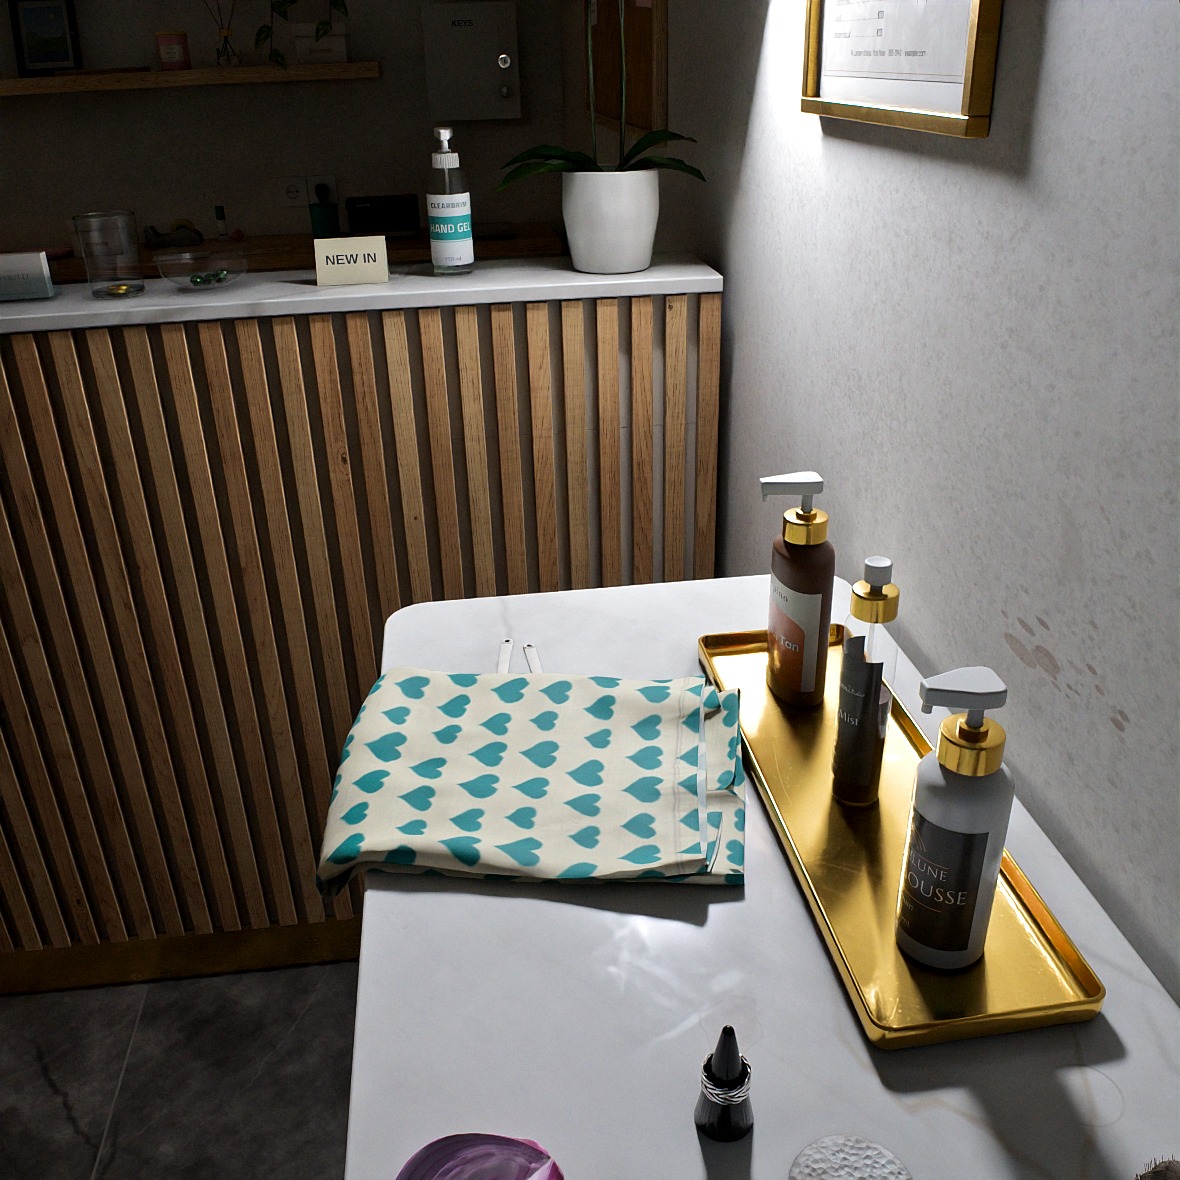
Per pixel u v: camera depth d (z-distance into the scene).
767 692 0.858
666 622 0.972
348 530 1.465
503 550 1.528
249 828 1.665
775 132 1.186
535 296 1.357
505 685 0.852
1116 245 0.594
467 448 1.436
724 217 1.435
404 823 0.711
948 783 0.550
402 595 1.537
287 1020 1.704
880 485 0.972
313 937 1.785
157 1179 1.456
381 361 1.389
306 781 1.653
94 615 1.469
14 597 1.442
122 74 2.731
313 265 2.858
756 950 0.617
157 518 1.440
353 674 1.582
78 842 1.647
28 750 1.546
